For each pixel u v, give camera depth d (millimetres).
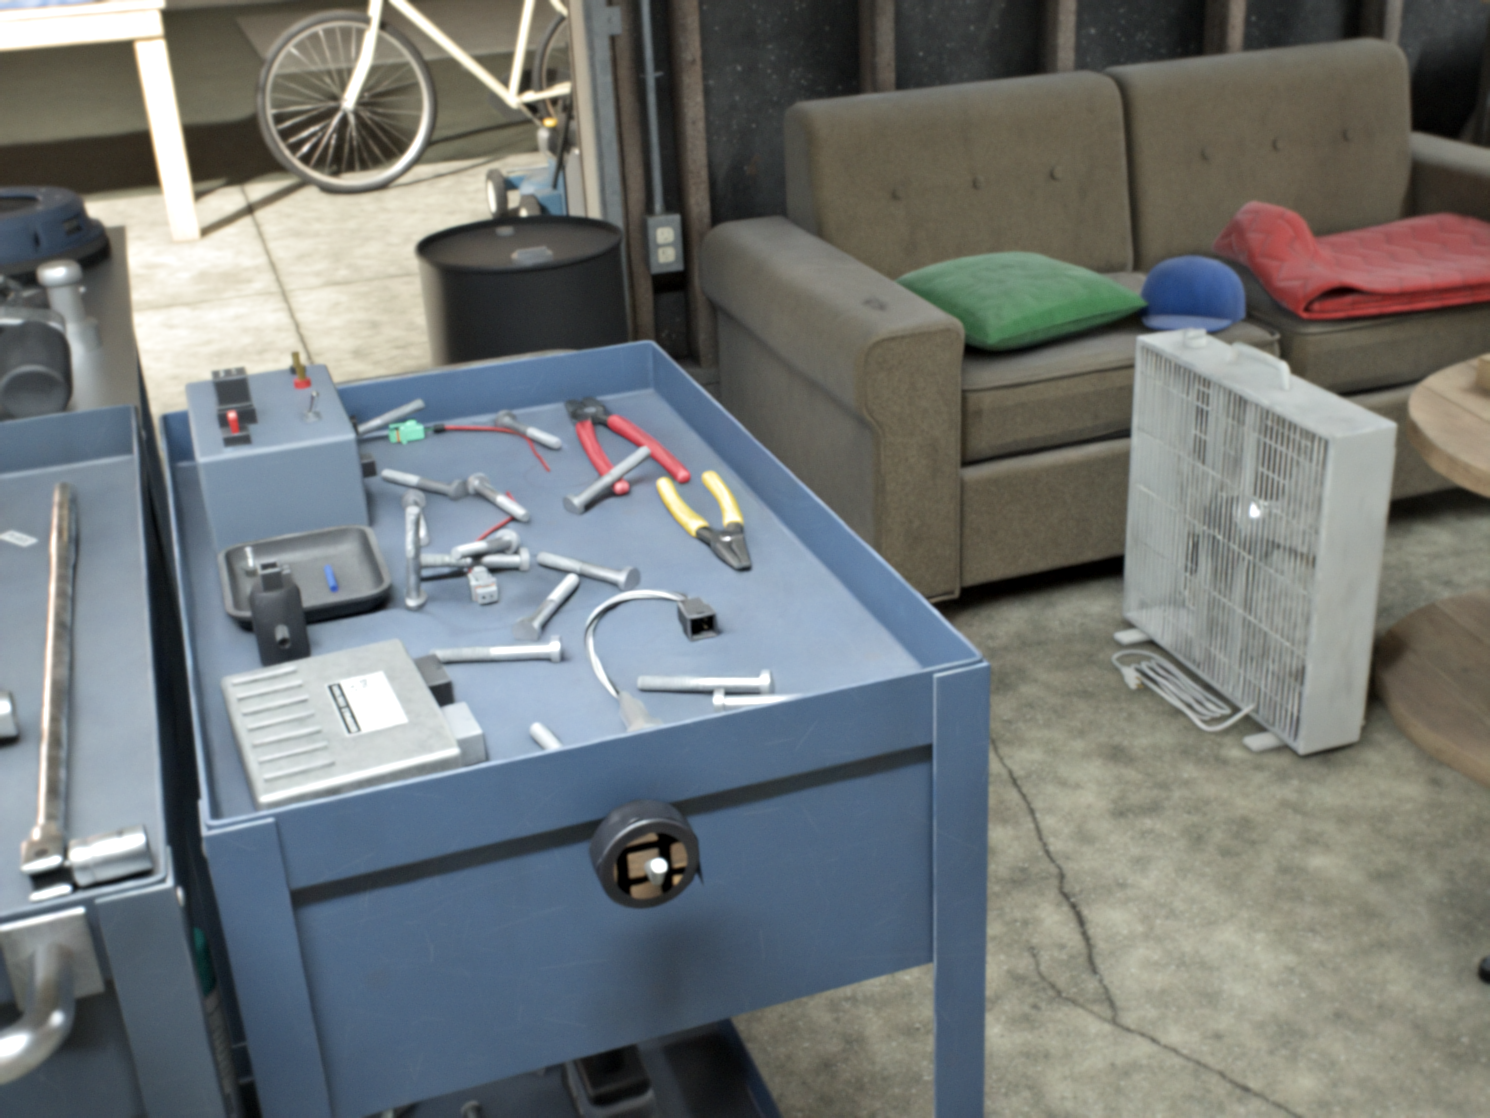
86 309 1957
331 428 1327
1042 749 2618
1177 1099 1925
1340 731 2548
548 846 964
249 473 1296
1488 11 3946
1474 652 2754
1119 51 3673
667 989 1032
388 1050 981
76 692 1130
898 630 1132
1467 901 2228
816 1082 1977
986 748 1035
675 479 1414
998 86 3369
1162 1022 2043
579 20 3203
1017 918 2239
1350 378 3112
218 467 1286
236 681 1054
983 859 1068
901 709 1005
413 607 1215
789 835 1018
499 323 2877
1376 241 3415
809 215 3292
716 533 1289
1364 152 3600
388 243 5765
